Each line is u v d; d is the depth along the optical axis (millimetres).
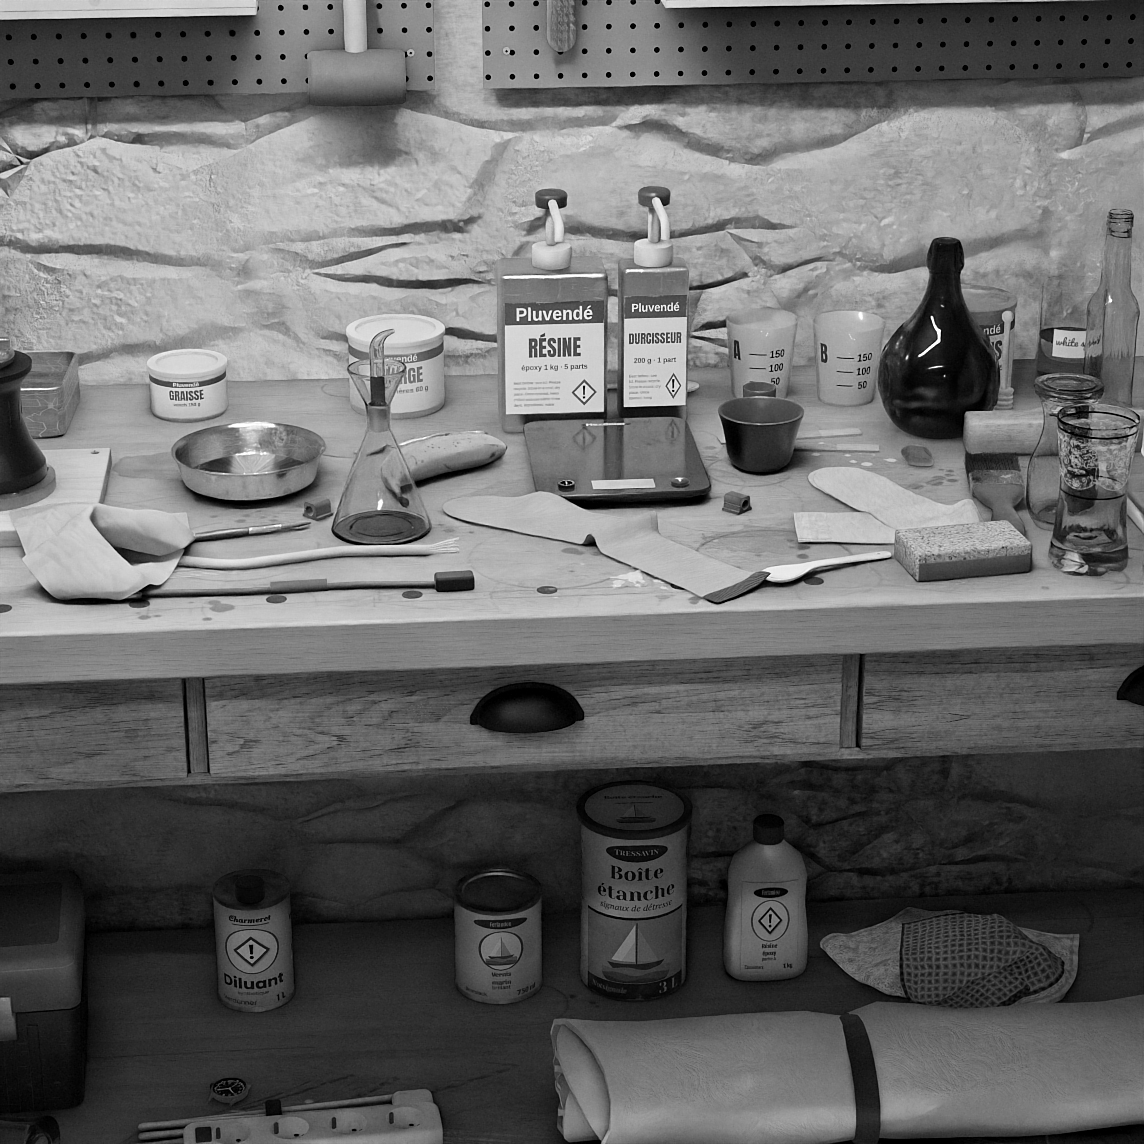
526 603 2381
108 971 3069
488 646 2365
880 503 2594
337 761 2457
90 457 2680
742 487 2649
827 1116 2688
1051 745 2528
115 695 2414
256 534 2535
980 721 2496
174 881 3192
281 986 2991
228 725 2434
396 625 2350
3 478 2541
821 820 3233
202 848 3178
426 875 3217
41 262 2897
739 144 2912
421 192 2903
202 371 2813
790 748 2490
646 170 2914
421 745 2458
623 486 2600
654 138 2902
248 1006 2985
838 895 3274
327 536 2530
